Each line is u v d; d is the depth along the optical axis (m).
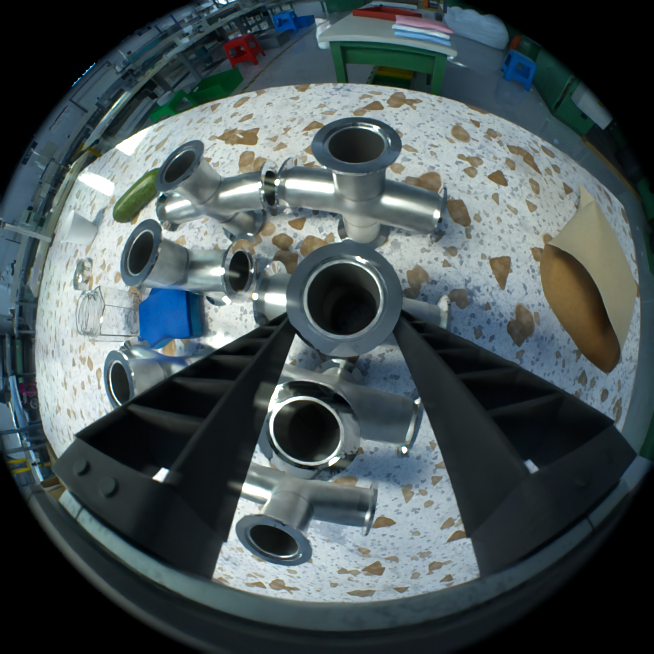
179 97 1.005
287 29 1.345
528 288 0.209
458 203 0.227
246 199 0.184
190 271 0.179
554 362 0.197
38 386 0.435
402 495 0.219
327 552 0.225
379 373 0.232
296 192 0.174
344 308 0.241
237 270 0.209
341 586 0.216
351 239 0.238
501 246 0.217
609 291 0.122
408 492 0.218
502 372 0.052
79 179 0.444
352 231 0.215
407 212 0.158
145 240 0.150
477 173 0.224
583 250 0.139
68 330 0.347
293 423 0.144
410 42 0.334
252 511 0.245
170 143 0.315
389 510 0.219
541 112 0.913
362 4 1.112
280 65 1.354
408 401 0.158
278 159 0.265
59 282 0.382
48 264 0.437
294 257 0.252
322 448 0.127
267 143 0.271
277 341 0.094
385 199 0.158
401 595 0.198
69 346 0.343
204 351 0.259
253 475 0.169
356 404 0.154
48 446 0.910
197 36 0.770
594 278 0.126
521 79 0.821
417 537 0.209
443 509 0.208
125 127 1.844
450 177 0.229
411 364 0.091
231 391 0.052
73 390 0.335
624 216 0.157
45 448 1.359
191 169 0.133
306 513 0.137
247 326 0.256
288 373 0.167
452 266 0.226
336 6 1.240
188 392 0.058
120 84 0.605
